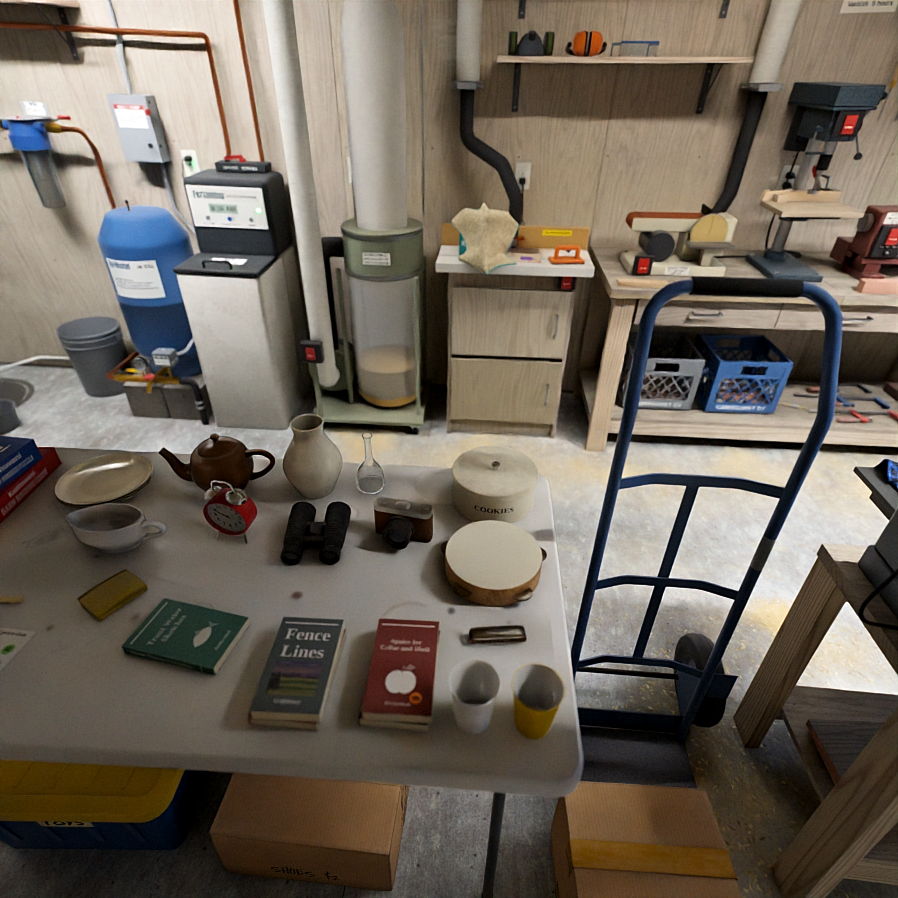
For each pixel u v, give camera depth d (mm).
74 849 1408
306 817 1280
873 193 2652
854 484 2648
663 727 1636
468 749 865
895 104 2463
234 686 945
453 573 1099
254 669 971
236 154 2738
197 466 1280
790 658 1417
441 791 1515
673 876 1153
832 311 986
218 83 2582
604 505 1171
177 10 2449
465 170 2702
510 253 2507
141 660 985
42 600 1090
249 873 1356
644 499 2530
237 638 1010
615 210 2756
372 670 927
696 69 2432
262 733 882
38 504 1317
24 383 3314
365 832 1256
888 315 2361
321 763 847
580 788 1281
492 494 1231
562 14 2360
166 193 2863
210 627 1017
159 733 881
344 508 1244
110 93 2590
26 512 1294
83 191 2889
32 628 1038
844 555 1278
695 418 2766
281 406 2872
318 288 2569
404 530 1177
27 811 1201
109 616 1060
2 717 903
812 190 2327
